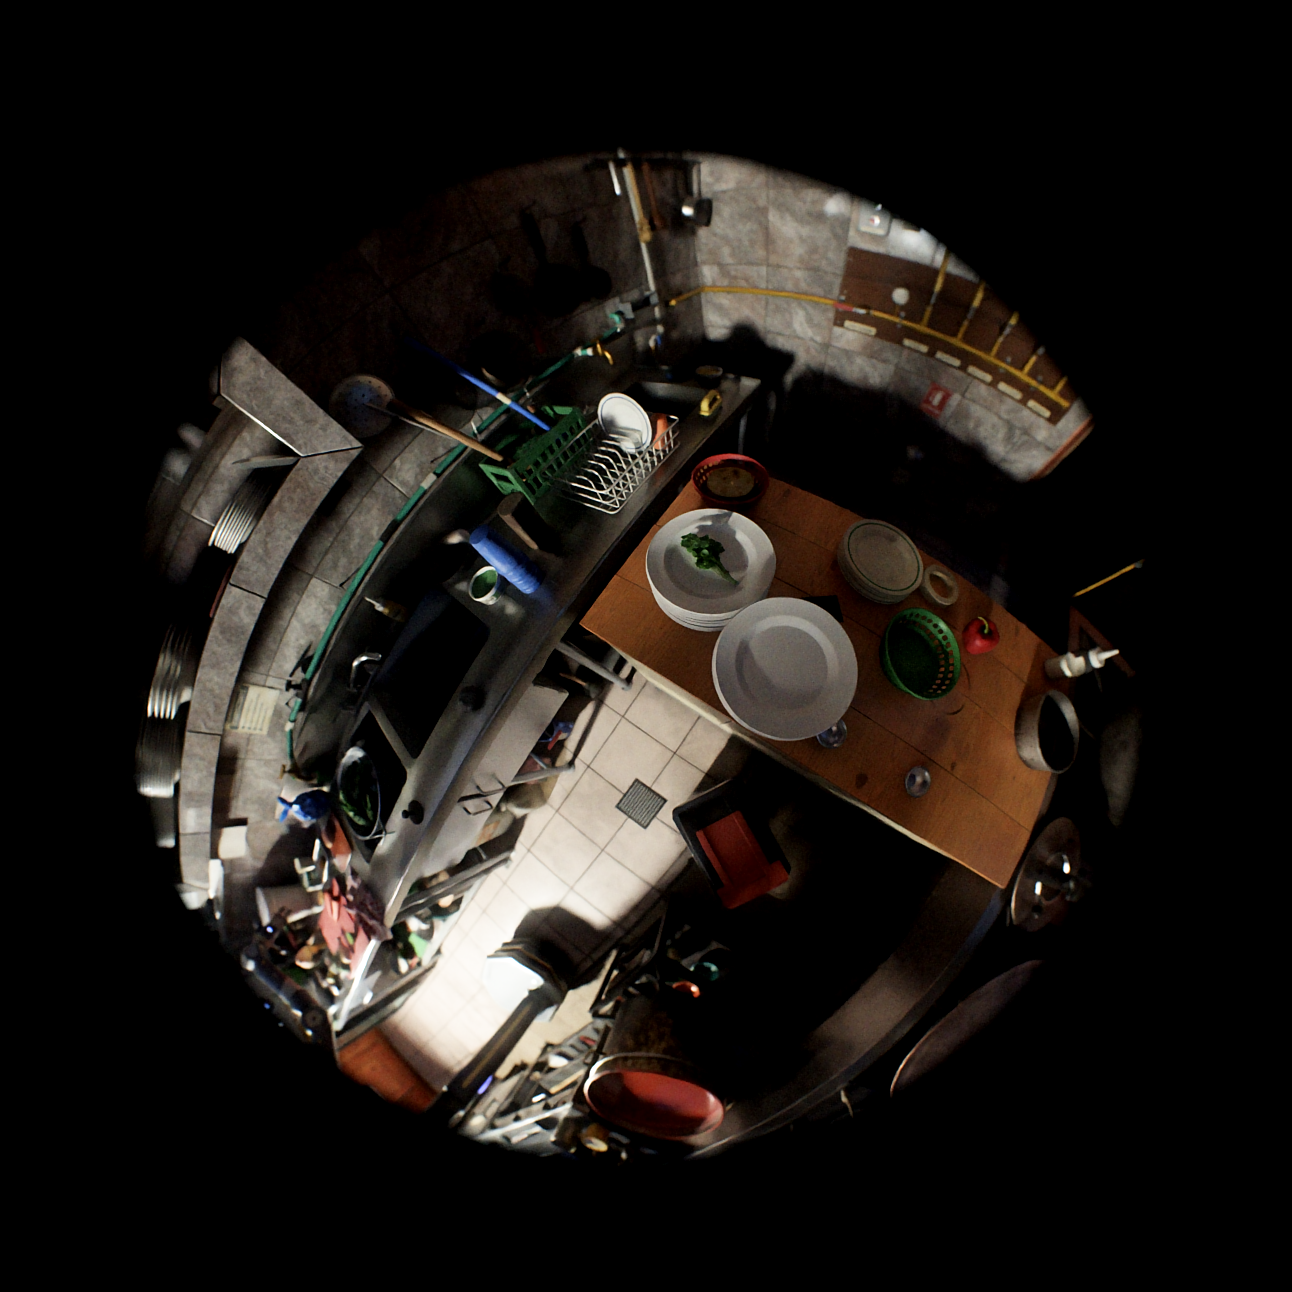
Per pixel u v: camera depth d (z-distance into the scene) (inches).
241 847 17.62
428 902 32.82
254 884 19.47
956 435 30.86
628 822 52.68
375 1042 36.69
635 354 37.36
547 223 13.24
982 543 47.69
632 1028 20.10
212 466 7.98
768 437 63.41
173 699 7.54
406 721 31.50
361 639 29.26
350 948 21.07
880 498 50.75
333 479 13.03
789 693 15.60
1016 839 11.44
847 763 17.93
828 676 15.20
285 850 25.23
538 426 34.03
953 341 17.61
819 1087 9.02
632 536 28.66
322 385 12.25
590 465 30.67
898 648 18.84
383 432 19.79
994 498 33.46
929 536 52.31
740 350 44.58
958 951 10.99
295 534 12.52
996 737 14.57
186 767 8.06
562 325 25.64
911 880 32.83
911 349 24.11
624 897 48.36
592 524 28.74
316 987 18.82
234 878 16.24
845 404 42.53
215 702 10.23
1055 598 16.59
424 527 29.86
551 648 27.65
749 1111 10.19
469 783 27.79
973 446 29.72
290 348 8.00
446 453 27.06
